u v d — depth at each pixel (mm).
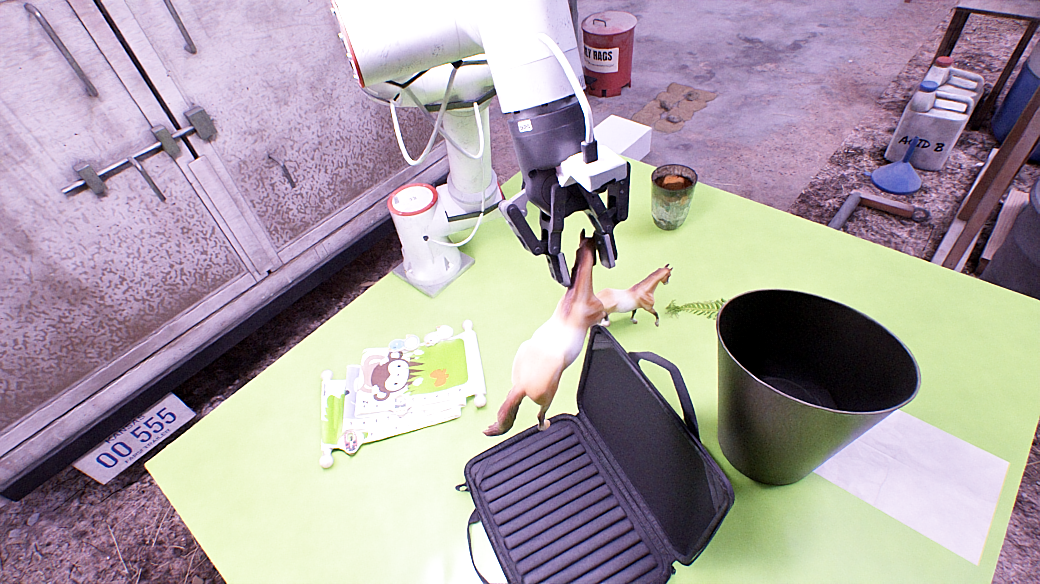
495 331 1243
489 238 1463
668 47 3671
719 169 2714
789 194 2529
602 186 437
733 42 3614
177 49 1337
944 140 2409
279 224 1759
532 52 441
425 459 1048
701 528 790
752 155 2761
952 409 998
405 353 1220
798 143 2786
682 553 853
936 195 2418
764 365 961
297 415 1150
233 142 1536
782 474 895
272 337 2290
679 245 1364
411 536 952
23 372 1393
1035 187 1592
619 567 867
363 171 1916
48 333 1398
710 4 4066
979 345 1080
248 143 1569
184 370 1692
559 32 442
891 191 2449
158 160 1413
